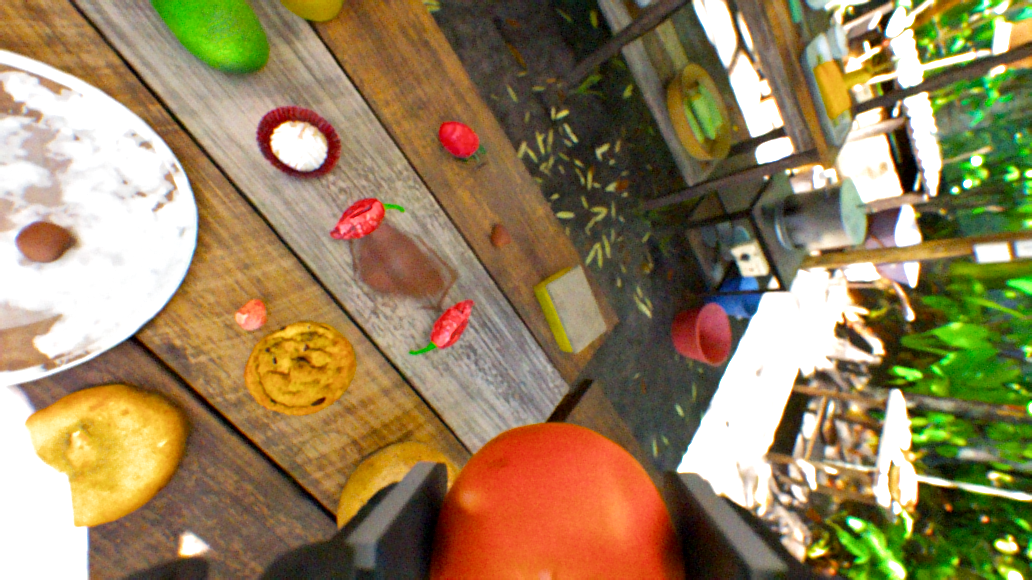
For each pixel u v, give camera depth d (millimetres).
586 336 465
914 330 3412
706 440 2126
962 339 2894
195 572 52
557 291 446
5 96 240
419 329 383
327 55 358
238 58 280
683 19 2405
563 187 1691
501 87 1549
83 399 244
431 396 384
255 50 284
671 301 2062
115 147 265
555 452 75
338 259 347
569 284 457
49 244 235
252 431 300
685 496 76
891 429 2201
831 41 1346
